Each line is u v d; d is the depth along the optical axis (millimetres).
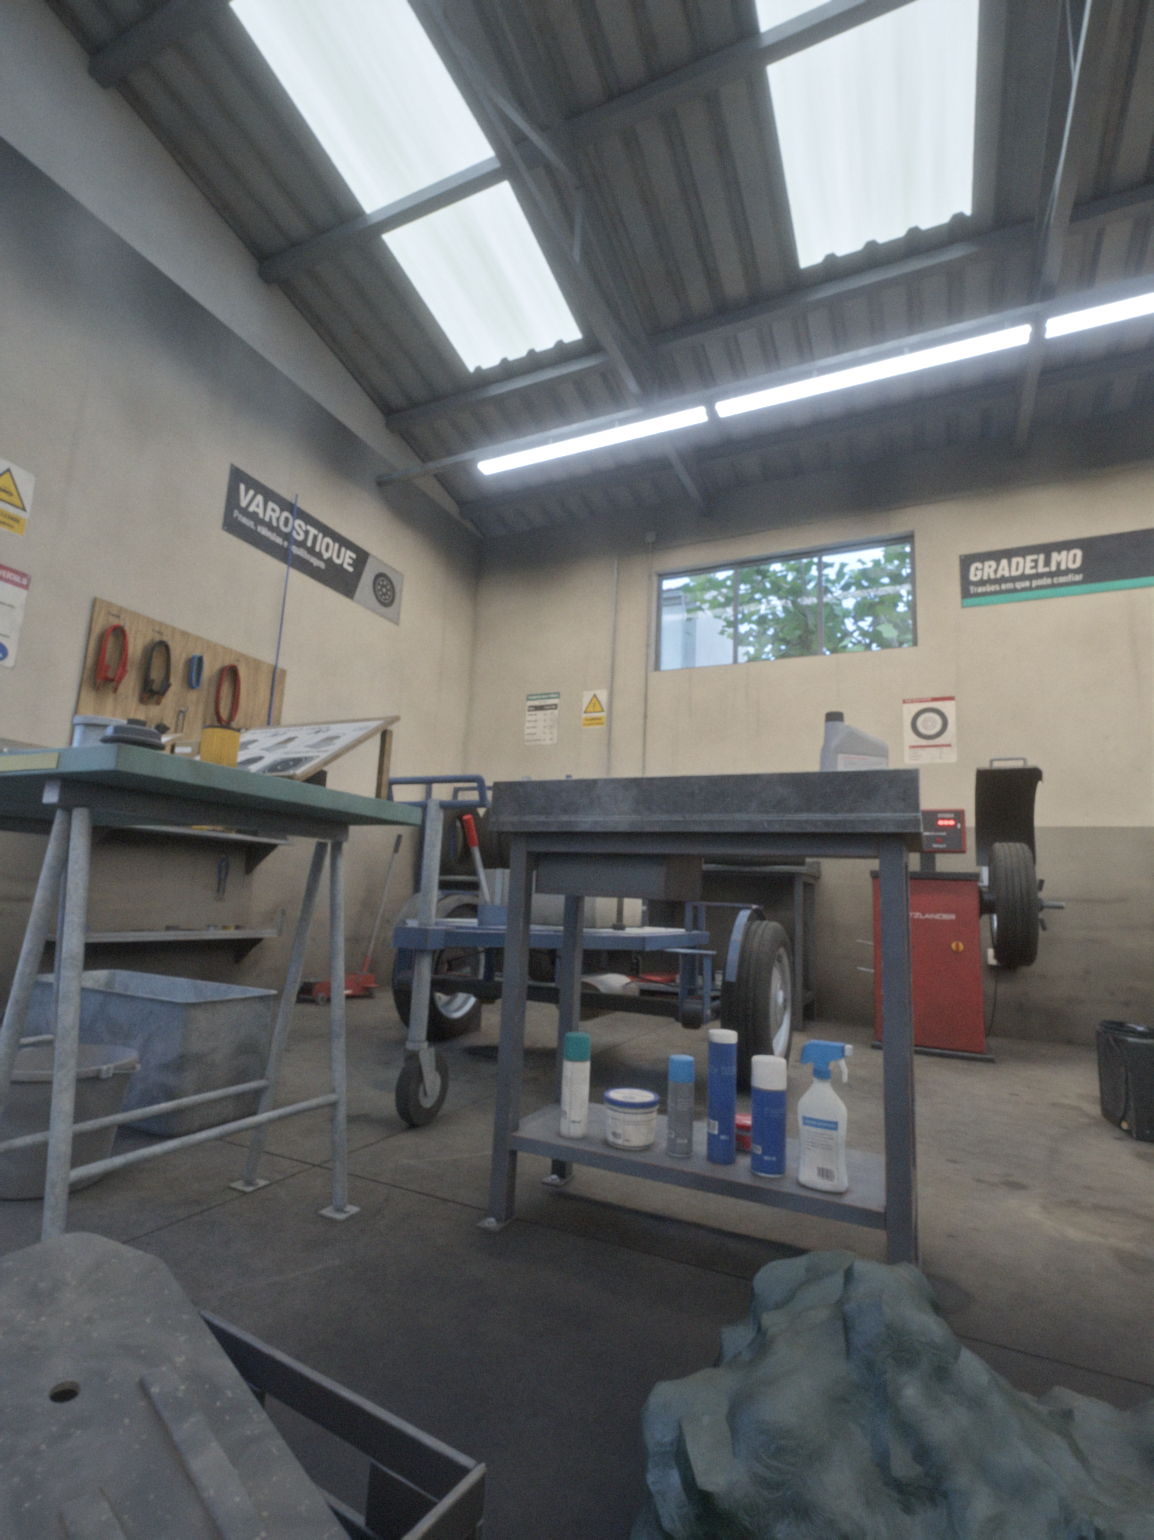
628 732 5451
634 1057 3155
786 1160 1421
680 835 1453
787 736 4941
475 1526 380
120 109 3558
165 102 3581
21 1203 1470
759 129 3396
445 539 5889
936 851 3968
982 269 3825
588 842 1536
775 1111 1343
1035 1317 1227
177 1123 1893
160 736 1186
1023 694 4381
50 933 3172
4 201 3091
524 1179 1724
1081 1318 1231
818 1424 563
